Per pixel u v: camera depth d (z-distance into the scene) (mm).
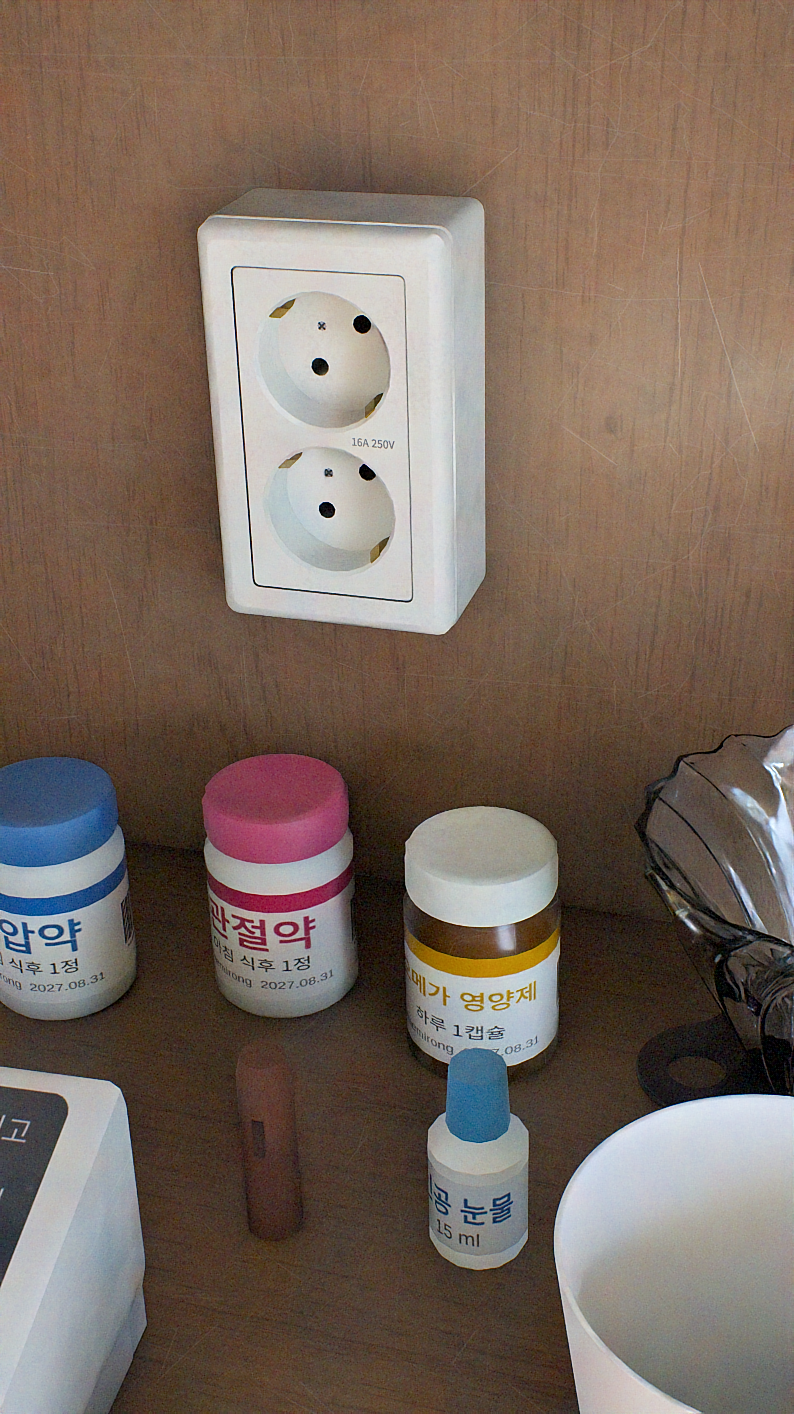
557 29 492
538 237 520
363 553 553
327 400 535
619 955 601
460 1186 467
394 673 603
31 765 578
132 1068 557
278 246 499
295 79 520
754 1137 372
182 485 593
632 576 561
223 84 527
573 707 588
